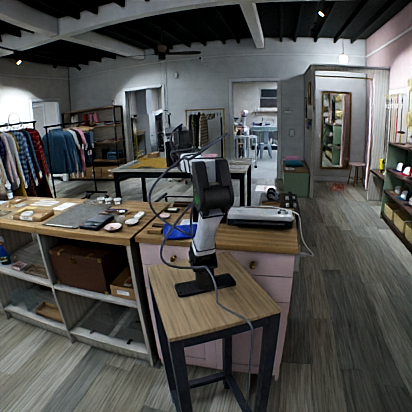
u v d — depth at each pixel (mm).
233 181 6018
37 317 1793
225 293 899
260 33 4214
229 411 1261
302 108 5470
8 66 4632
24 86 5096
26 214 1606
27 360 1535
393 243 2934
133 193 5427
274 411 1241
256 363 1405
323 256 2817
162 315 800
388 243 2947
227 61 5530
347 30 4270
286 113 5580
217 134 6054
